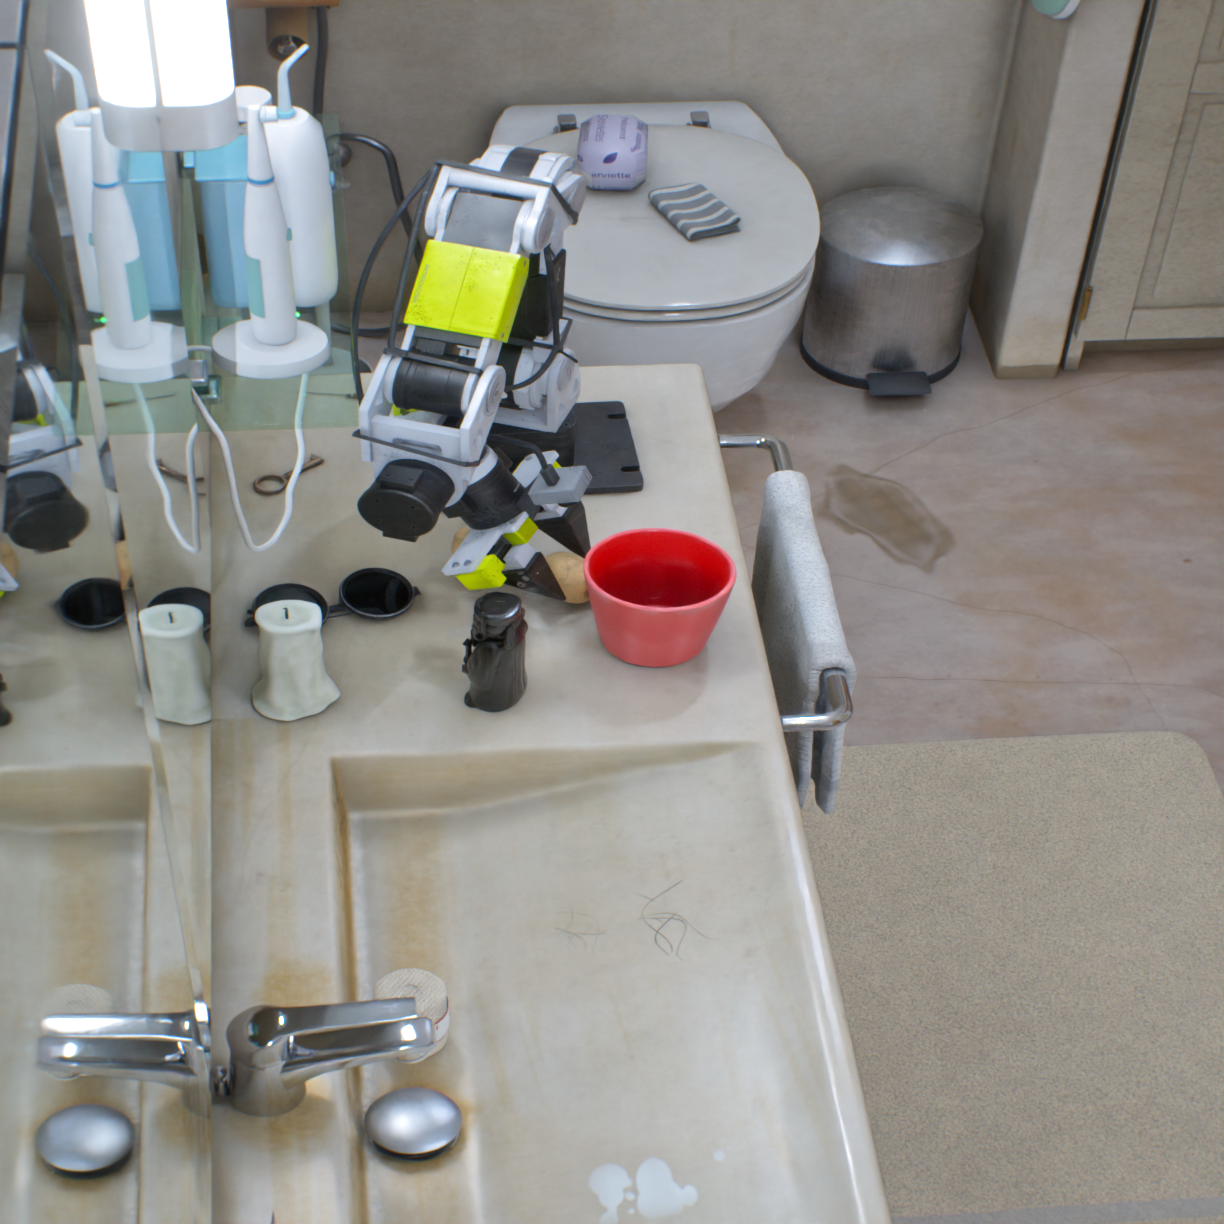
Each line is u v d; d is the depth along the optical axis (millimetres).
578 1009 1949
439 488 2048
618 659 2150
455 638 2164
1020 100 3526
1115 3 3247
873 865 3066
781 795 2044
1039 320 3672
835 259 3587
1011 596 3423
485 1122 1896
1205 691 3302
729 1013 1913
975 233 3597
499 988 1981
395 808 2114
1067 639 3366
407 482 2022
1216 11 3271
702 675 2139
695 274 3208
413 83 3518
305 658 2043
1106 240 3555
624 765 2096
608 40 3487
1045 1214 2716
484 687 2079
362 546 2244
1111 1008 2915
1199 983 2947
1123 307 3658
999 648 3350
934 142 3670
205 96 1646
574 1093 1896
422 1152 1858
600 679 2133
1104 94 3360
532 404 2224
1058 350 3722
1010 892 3039
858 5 3474
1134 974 2953
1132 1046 2880
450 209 2028
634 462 2321
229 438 2346
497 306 2020
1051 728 3247
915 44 3532
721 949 1956
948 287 3604
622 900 2012
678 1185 1820
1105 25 3273
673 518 2281
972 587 3434
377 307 3835
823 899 3022
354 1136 1845
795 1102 1845
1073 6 3168
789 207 3322
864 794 3149
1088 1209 2722
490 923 2028
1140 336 3706
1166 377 3774
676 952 1964
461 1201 1849
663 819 2060
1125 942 2989
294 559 2230
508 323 2045
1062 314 3666
